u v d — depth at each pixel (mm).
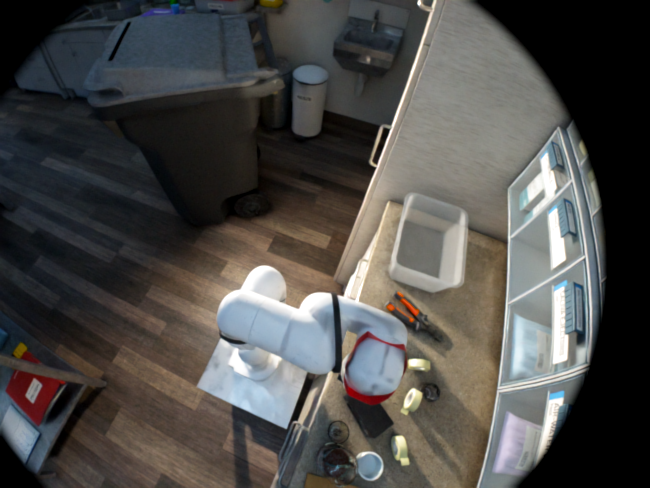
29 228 2093
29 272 1906
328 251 1980
